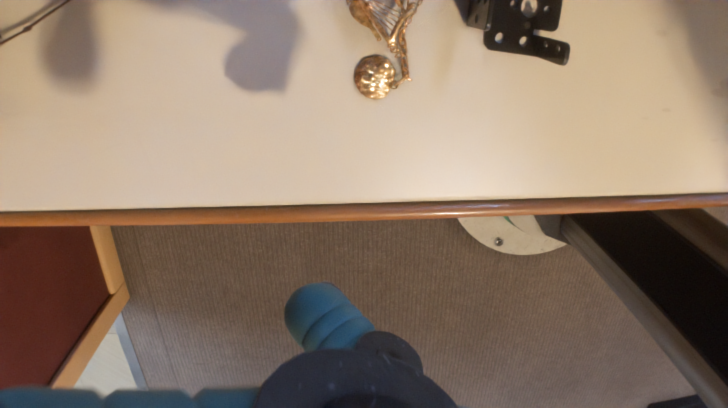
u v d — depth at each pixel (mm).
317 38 159
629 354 1320
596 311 1233
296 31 158
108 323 1026
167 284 1145
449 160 180
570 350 1292
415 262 1136
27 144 170
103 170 177
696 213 592
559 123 174
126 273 1129
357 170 180
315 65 163
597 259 773
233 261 1120
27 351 722
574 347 1288
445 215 190
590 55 163
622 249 716
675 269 589
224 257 1115
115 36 155
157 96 165
